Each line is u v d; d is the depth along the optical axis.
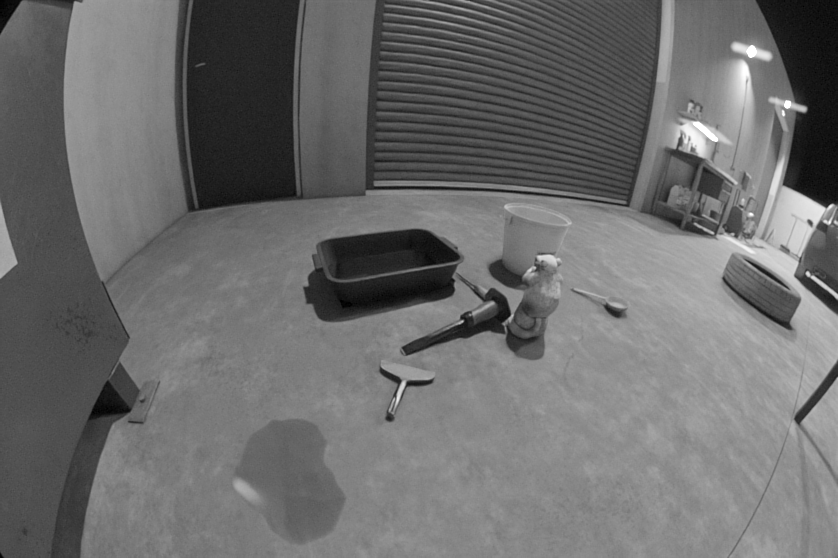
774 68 2.097
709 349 0.705
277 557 0.245
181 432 0.360
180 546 0.198
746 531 0.209
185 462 0.317
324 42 1.215
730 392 0.533
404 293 0.819
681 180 2.787
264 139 1.509
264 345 0.595
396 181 2.052
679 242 1.927
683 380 0.588
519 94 1.923
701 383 0.574
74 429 0.174
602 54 1.843
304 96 1.369
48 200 0.149
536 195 2.474
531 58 1.763
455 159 2.093
